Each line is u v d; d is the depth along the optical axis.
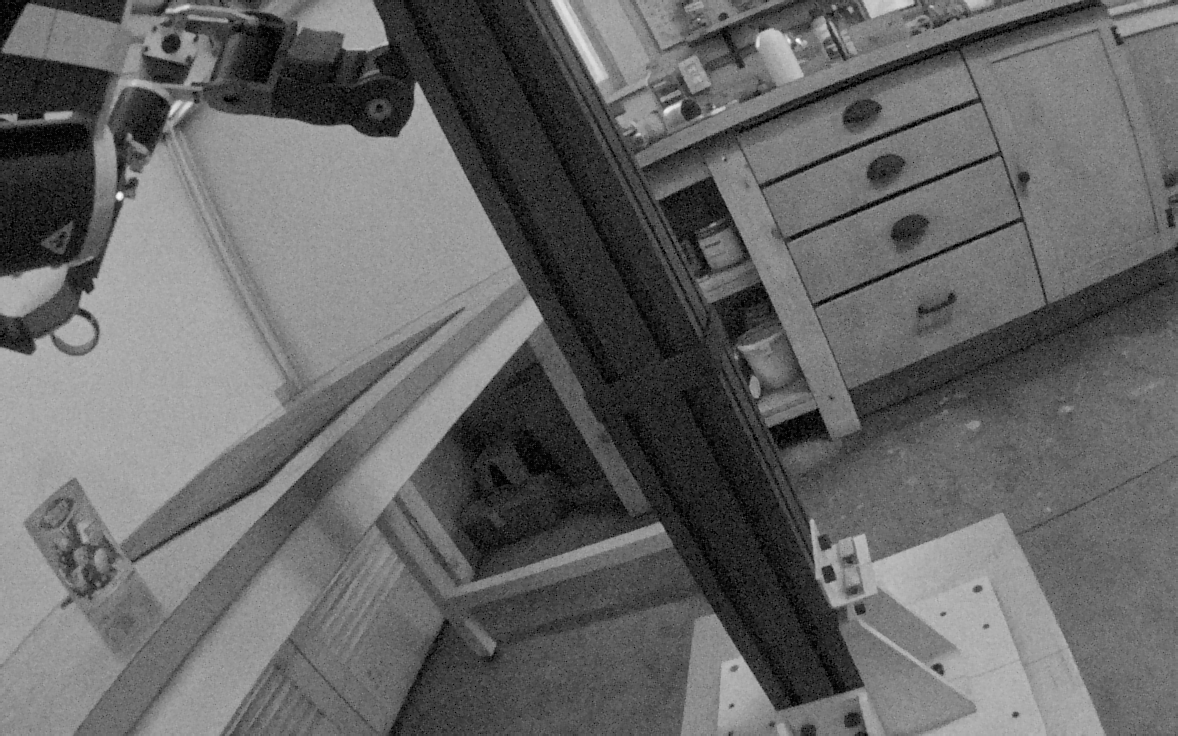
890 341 1.639
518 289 0.771
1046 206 1.456
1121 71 1.271
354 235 1.182
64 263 0.163
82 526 0.382
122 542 0.764
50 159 0.133
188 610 0.249
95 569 0.382
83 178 0.149
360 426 0.434
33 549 0.605
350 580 1.558
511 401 2.155
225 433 1.092
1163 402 1.165
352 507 0.409
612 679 1.310
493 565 2.043
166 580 0.312
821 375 1.692
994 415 1.487
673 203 2.103
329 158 1.120
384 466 0.457
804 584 0.342
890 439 1.634
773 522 0.327
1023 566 0.480
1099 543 0.976
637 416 0.321
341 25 1.006
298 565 0.344
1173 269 1.576
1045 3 1.196
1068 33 1.257
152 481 0.885
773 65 1.390
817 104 1.421
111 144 0.160
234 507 0.402
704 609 1.392
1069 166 1.405
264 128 1.099
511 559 2.025
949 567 0.528
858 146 1.912
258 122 1.094
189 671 0.241
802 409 1.737
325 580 0.360
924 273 1.559
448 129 0.263
